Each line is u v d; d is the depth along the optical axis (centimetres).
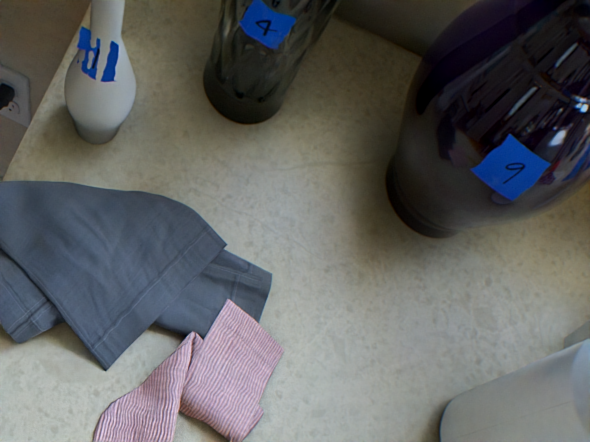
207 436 49.0
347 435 48.6
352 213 52.8
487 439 42.1
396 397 49.1
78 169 54.5
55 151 55.0
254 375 49.2
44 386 50.3
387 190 52.9
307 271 51.8
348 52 56.4
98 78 47.7
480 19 39.0
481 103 38.6
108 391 50.0
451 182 42.6
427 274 51.4
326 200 53.1
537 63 35.4
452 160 41.6
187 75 56.3
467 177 41.4
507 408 40.0
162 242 51.1
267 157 54.2
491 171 39.9
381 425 48.7
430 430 48.5
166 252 51.1
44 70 91.8
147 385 49.1
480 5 39.9
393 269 51.6
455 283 51.1
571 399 34.5
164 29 57.5
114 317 49.8
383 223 52.5
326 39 56.8
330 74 55.9
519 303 50.5
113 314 49.8
